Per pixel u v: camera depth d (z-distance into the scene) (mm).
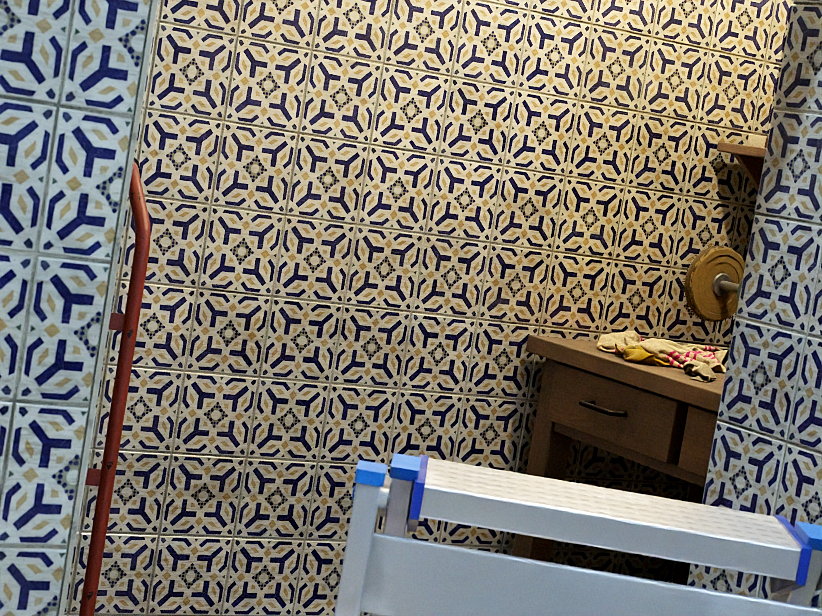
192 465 3485
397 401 3688
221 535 3540
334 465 3638
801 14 2704
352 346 3617
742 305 2751
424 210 3649
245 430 3529
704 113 3954
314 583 3657
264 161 3461
